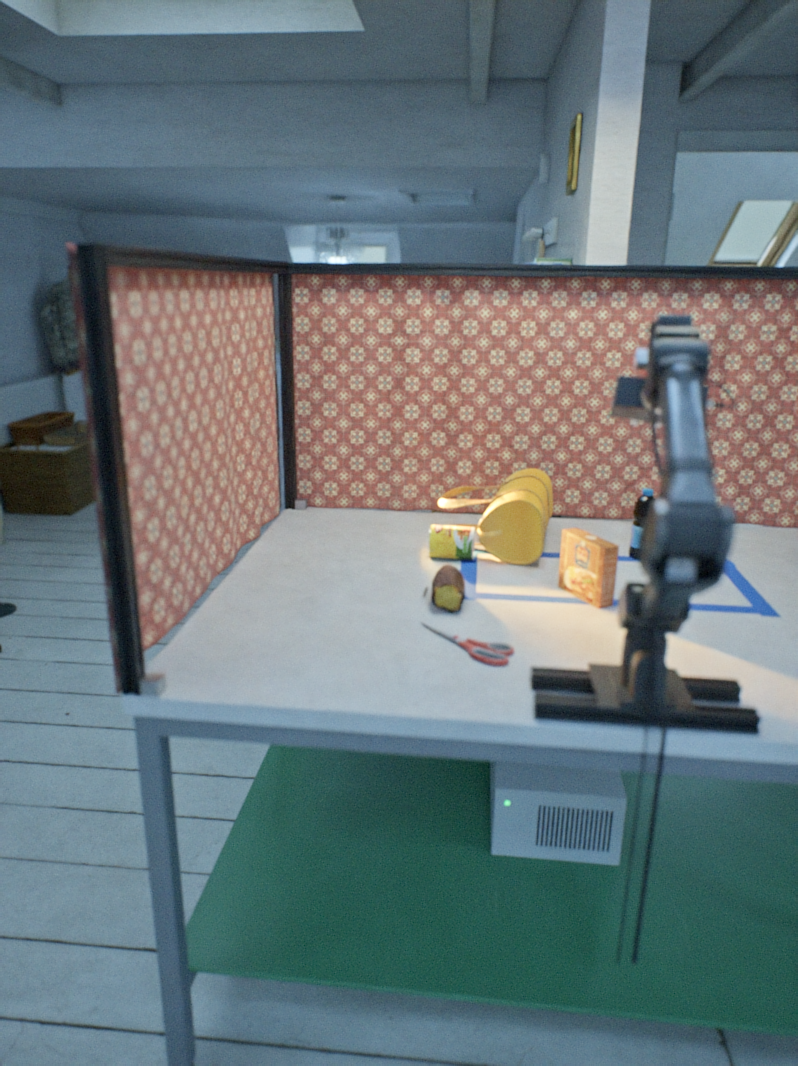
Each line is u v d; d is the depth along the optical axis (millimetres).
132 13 2747
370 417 2133
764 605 1574
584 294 1983
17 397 5094
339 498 2202
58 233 5687
